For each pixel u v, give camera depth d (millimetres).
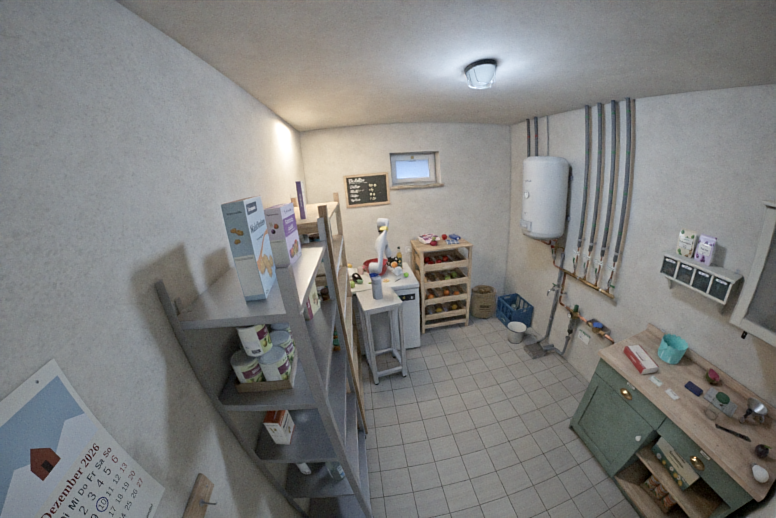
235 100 1037
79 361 270
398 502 1292
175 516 344
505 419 1830
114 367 353
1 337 133
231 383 785
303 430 964
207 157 824
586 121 1642
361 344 2748
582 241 2046
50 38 152
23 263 184
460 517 1147
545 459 1408
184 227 685
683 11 303
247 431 842
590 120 1666
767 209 434
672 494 622
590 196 1869
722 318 806
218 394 727
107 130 355
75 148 278
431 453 1638
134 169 461
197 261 746
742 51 300
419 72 1225
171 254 613
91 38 237
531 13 587
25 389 150
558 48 800
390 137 2752
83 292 309
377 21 697
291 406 714
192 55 634
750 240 631
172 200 625
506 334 2938
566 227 2239
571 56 848
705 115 744
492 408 1963
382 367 2627
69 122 251
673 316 1166
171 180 618
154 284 530
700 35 355
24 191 181
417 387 2316
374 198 2958
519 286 3227
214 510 483
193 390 604
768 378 479
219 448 635
